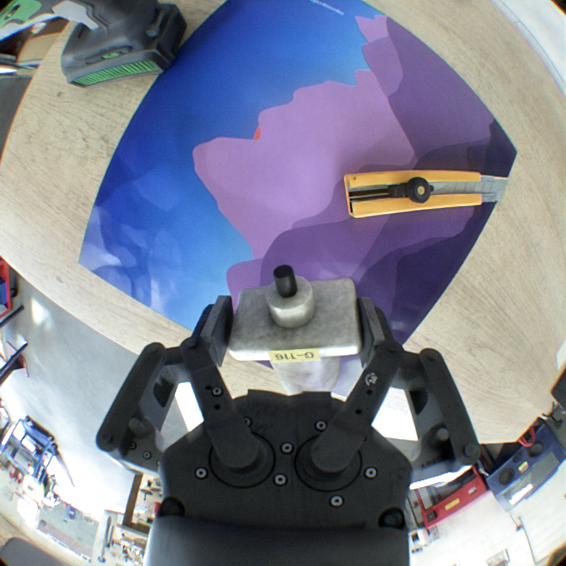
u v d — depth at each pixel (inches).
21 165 5.75
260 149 6.96
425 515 54.32
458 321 9.89
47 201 6.70
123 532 38.60
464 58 5.18
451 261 8.69
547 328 11.36
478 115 6.30
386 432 12.73
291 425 2.99
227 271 8.38
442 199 7.14
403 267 8.67
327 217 7.88
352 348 4.82
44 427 69.36
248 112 6.46
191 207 7.49
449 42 4.92
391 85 6.11
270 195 7.52
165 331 9.15
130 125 6.19
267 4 4.62
